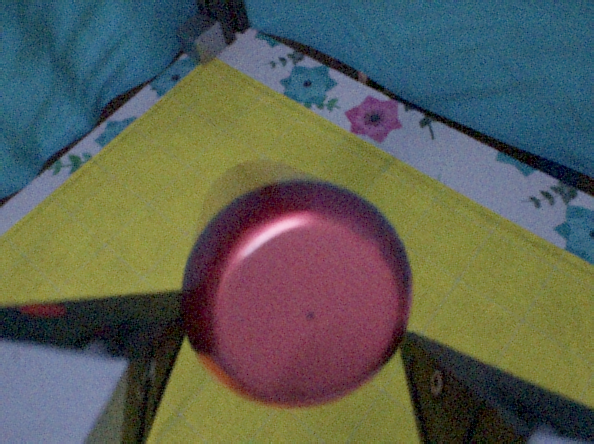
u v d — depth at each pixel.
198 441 0.334
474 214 0.397
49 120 0.457
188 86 0.510
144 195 0.445
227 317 0.097
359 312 0.102
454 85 0.414
